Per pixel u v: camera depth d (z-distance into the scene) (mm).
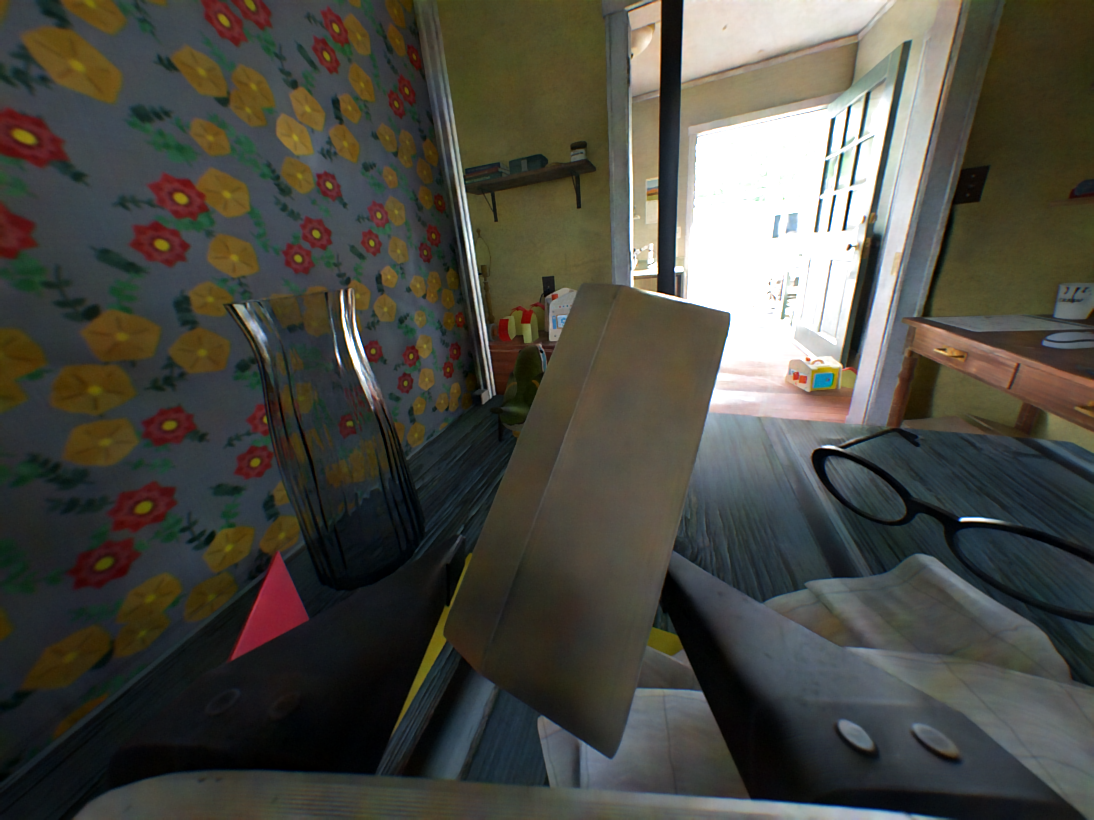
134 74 184
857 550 217
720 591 87
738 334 3772
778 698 57
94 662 177
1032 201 1096
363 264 322
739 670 64
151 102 190
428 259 406
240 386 233
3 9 148
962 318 1189
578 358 114
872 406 1431
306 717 54
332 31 287
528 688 87
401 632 75
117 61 178
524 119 1599
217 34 216
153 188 192
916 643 163
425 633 86
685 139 3101
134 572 189
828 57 2595
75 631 171
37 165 157
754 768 56
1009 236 1139
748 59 2696
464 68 1627
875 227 2251
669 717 141
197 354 212
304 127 268
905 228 1238
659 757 133
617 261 1633
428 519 284
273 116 247
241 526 236
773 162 4441
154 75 191
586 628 88
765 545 227
